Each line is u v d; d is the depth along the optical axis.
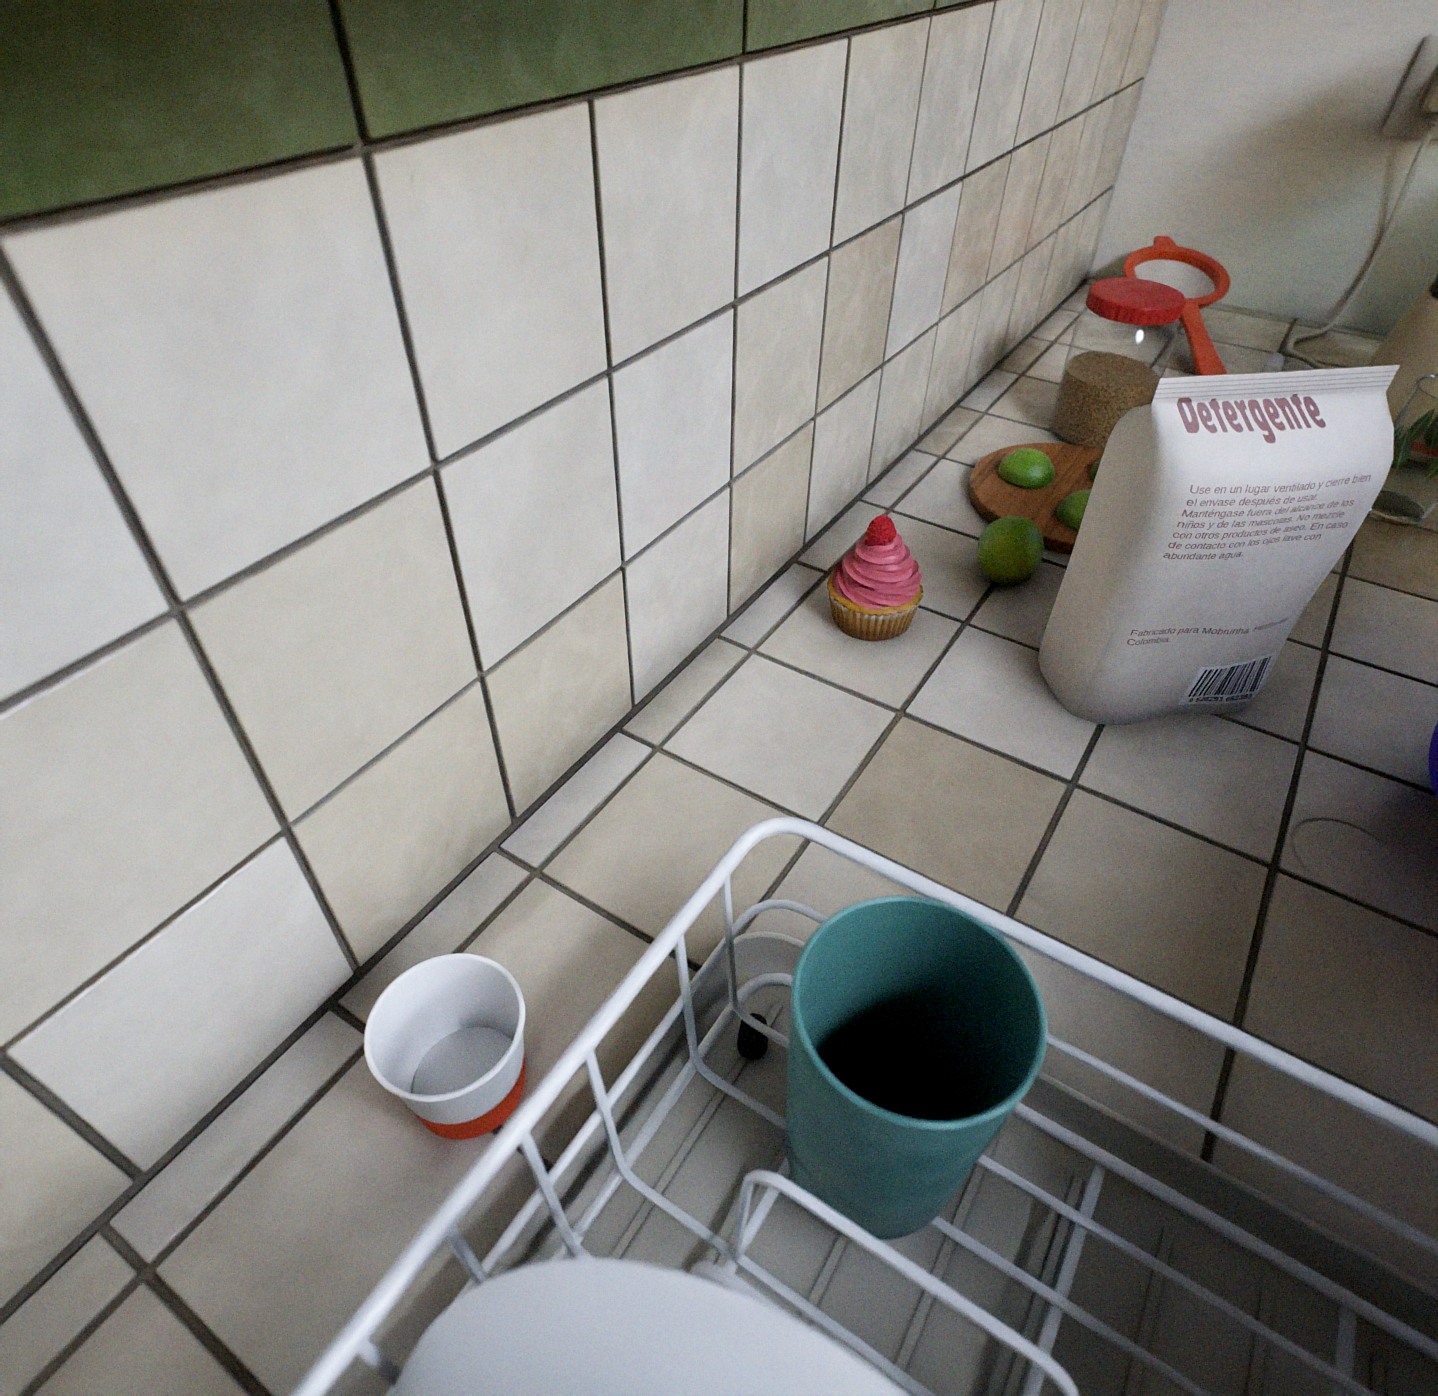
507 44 0.305
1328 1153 0.379
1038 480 0.753
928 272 0.706
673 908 0.463
